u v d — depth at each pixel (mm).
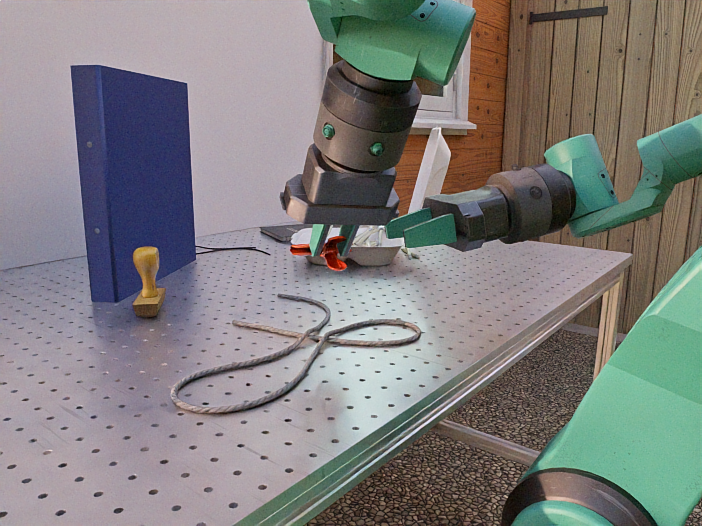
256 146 1374
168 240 929
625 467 456
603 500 453
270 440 430
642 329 410
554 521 458
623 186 2475
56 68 981
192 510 348
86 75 712
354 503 1460
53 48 972
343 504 1456
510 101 2728
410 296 818
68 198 1033
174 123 934
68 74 999
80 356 588
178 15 1154
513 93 2711
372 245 1028
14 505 347
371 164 511
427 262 1036
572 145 685
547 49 2576
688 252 2357
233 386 522
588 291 896
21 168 960
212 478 381
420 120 2095
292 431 444
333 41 473
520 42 2647
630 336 421
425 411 512
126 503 353
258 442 427
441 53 437
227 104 1287
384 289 854
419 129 2136
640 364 429
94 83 713
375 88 473
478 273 955
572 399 2043
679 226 2362
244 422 461
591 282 900
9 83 925
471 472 1598
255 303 780
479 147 2602
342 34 455
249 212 1387
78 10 995
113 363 571
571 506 455
